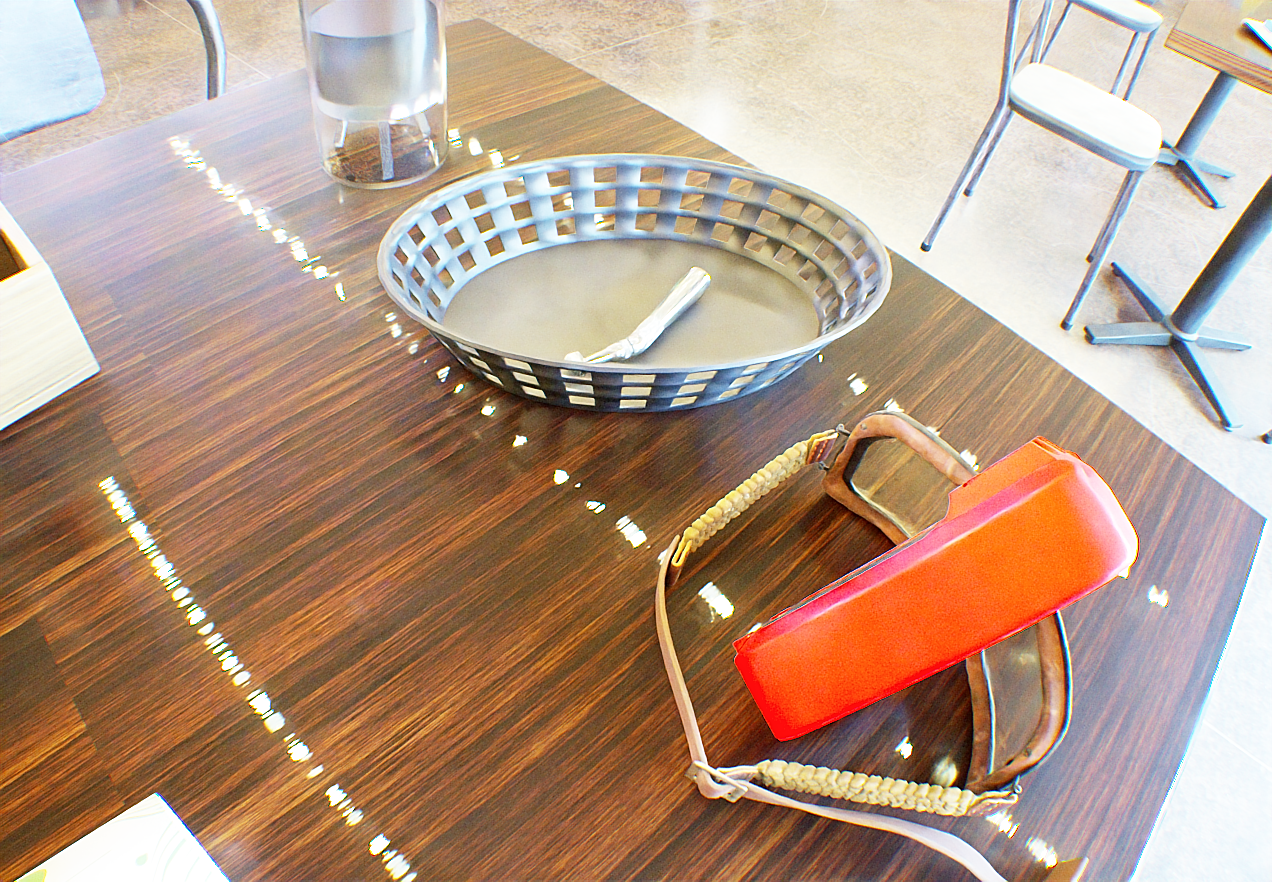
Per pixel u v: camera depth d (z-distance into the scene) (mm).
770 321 433
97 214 439
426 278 396
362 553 311
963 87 2660
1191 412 1606
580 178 442
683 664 297
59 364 333
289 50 2258
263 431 345
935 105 2493
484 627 297
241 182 473
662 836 252
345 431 351
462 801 252
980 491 217
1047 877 249
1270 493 1465
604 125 563
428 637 291
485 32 663
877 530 349
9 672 252
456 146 523
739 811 261
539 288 429
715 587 321
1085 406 424
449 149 519
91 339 369
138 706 254
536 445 359
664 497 348
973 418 405
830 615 233
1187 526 372
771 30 2745
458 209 410
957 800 236
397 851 237
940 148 2268
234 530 309
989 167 2239
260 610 288
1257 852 959
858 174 2072
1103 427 414
